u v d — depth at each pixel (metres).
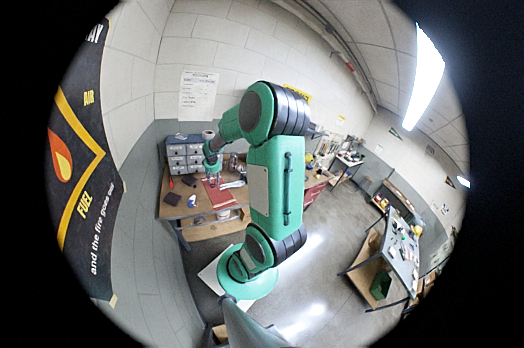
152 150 0.733
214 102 0.911
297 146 0.204
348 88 1.498
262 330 0.052
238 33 0.606
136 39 0.165
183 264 0.913
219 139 0.427
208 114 0.951
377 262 1.038
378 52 0.632
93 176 0.136
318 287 0.975
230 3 0.383
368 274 0.893
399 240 0.756
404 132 1.876
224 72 0.791
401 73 0.610
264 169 0.194
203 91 0.812
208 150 0.556
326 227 1.880
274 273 0.508
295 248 0.220
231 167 1.101
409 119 1.056
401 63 0.459
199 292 0.753
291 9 0.467
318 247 1.521
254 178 0.222
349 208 2.450
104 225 0.143
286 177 0.190
